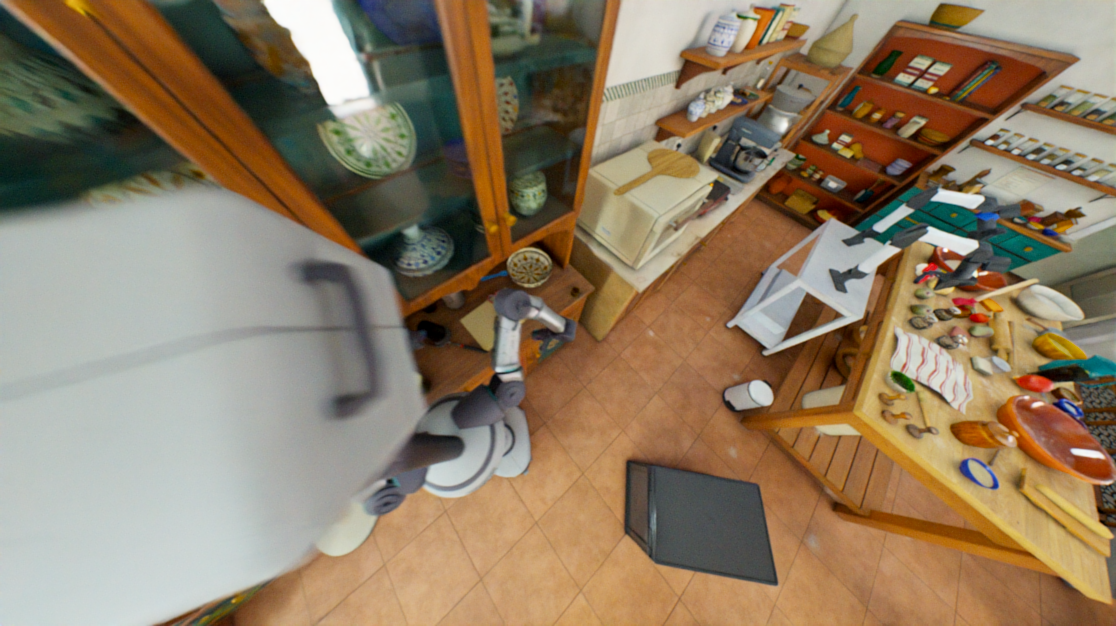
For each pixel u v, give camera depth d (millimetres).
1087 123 1492
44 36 178
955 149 2012
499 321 643
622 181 1142
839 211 2827
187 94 239
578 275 1293
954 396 1017
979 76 1690
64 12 176
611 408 1757
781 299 2032
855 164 2363
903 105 2104
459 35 357
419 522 1364
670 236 1309
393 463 271
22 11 166
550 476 1521
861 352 1328
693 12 1002
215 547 78
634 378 1879
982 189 2002
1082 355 1109
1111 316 1884
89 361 77
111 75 205
